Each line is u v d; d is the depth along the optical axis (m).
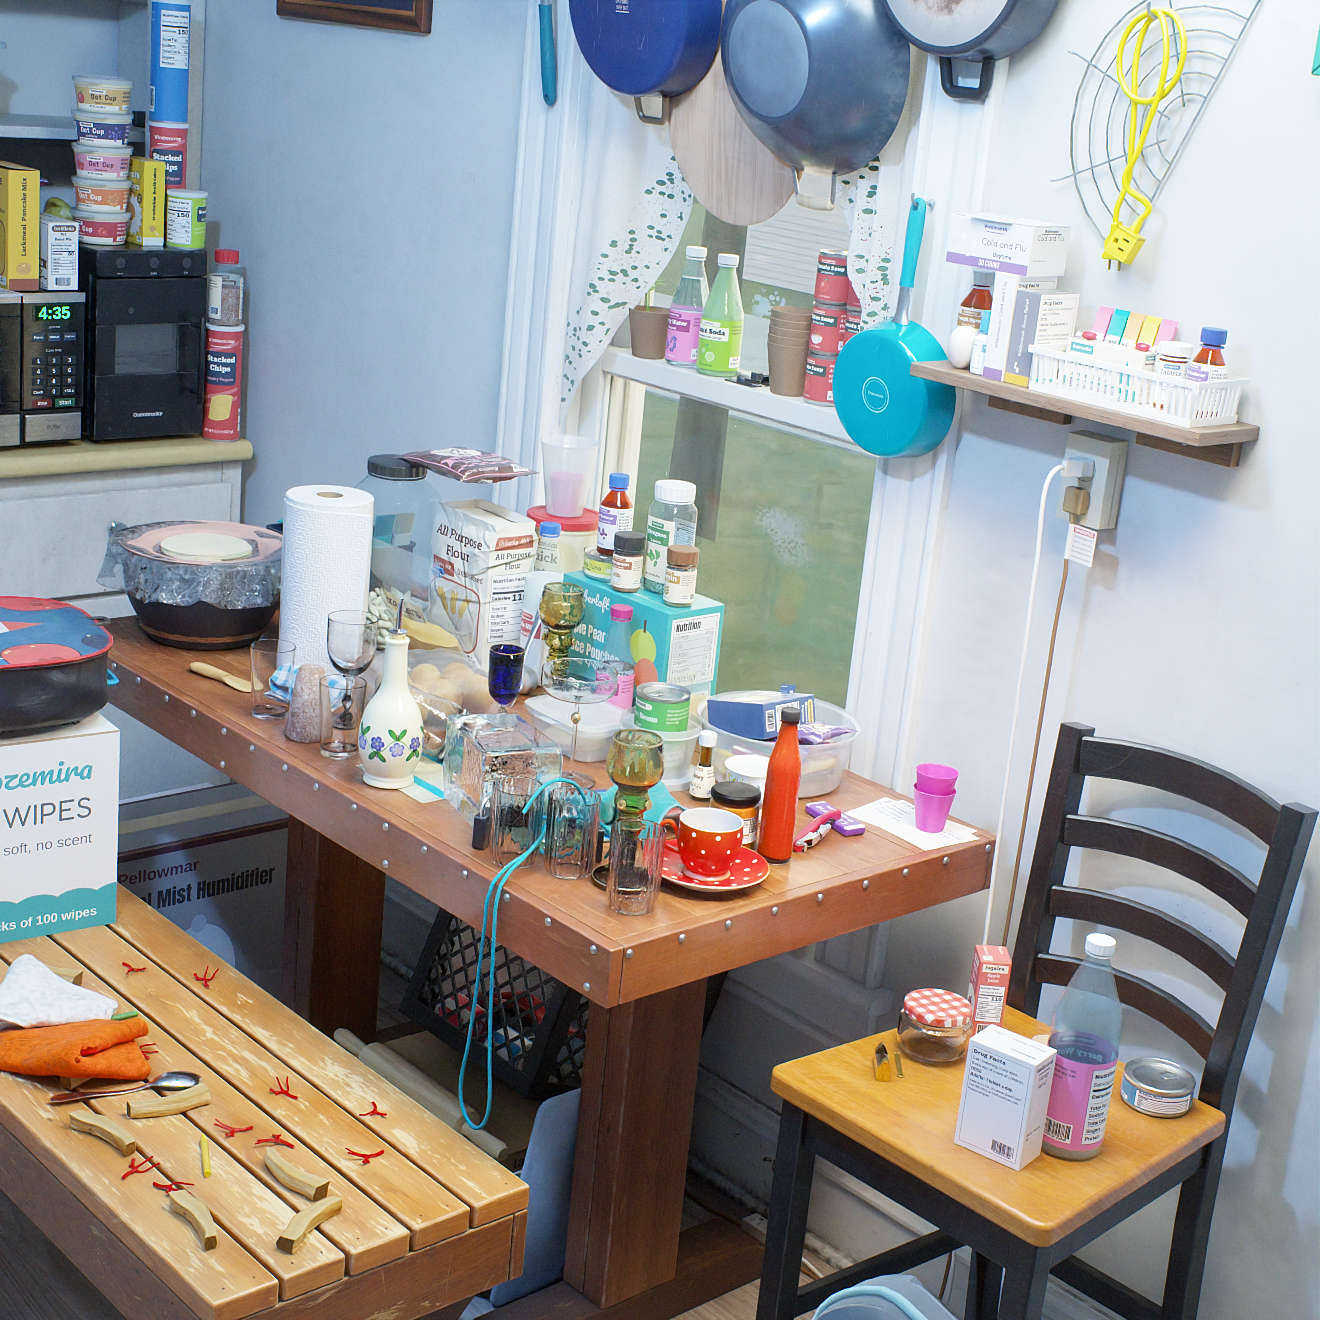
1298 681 2.541
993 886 2.807
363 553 3.134
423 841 2.639
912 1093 2.522
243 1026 2.797
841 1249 3.240
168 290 4.027
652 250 3.398
